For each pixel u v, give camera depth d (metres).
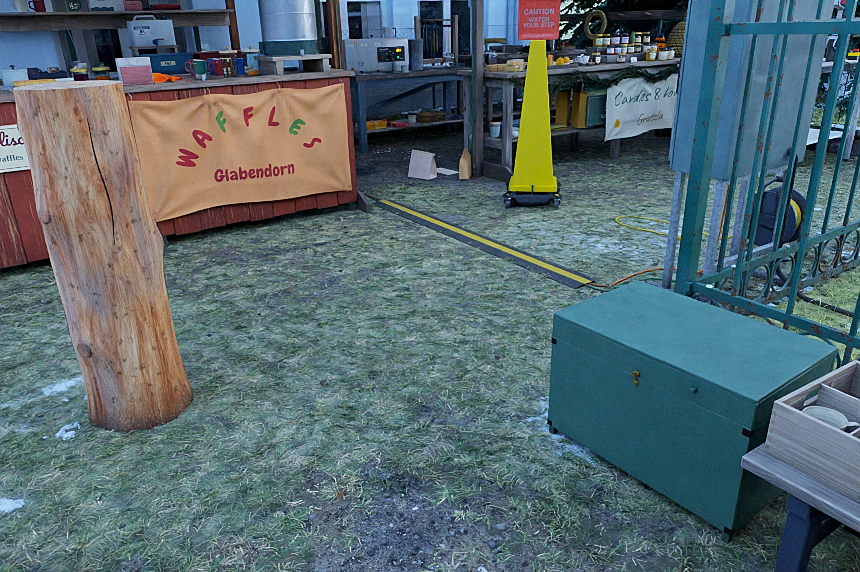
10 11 4.985
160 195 3.547
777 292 2.696
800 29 1.813
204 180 3.665
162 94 3.446
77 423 2.051
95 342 1.892
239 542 1.561
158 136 3.462
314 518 1.630
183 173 3.579
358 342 2.527
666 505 1.637
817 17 2.249
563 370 1.814
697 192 2.189
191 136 3.532
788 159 2.693
